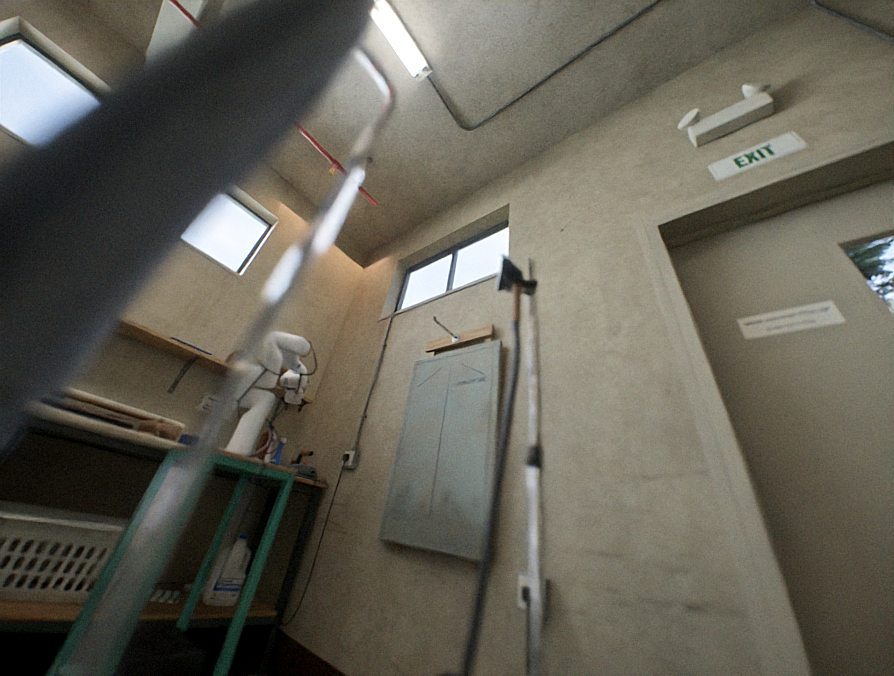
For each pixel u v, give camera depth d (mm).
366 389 2206
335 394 2435
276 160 2784
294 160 2761
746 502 807
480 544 1133
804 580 774
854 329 954
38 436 1433
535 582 581
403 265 3049
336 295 3073
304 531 1740
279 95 256
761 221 1298
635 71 1909
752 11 1603
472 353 1666
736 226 1346
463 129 2334
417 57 1943
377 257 3389
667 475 950
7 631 926
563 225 1828
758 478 925
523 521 1136
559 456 1178
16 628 942
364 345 2552
